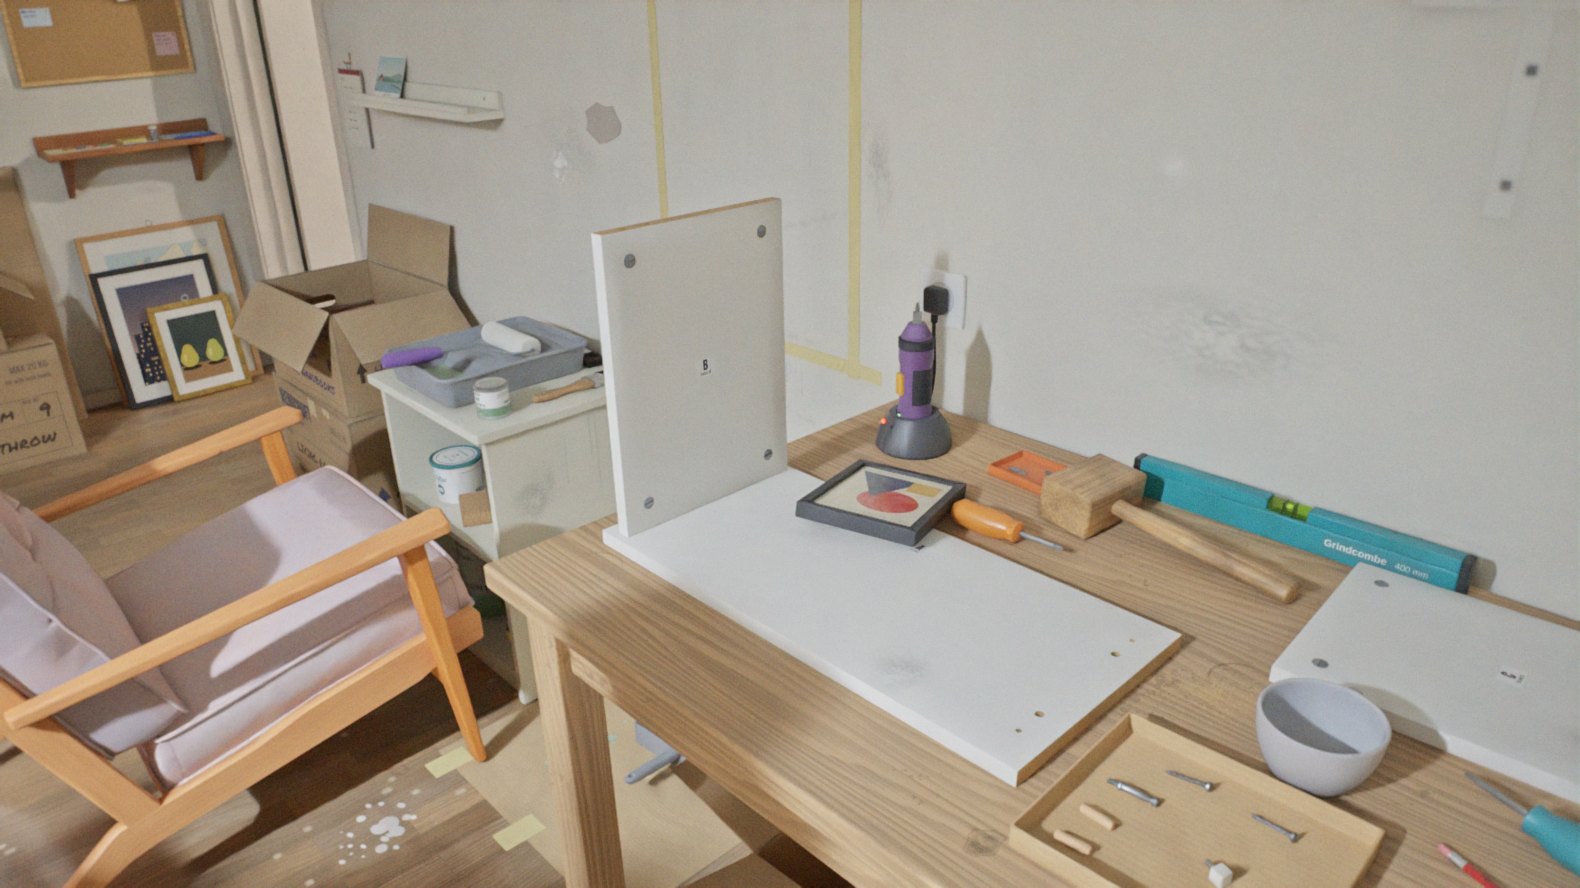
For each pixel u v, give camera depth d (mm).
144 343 3792
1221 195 1261
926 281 1624
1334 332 1212
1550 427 1078
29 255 3504
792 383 1937
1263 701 895
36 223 3545
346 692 1831
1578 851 771
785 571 1182
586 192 2239
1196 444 1383
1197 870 795
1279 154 1198
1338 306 1200
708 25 1819
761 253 1278
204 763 1716
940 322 1628
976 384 1624
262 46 3885
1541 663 996
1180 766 900
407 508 2389
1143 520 1249
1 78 3361
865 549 1224
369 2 2712
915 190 1598
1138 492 1309
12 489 3201
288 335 2631
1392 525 1227
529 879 1780
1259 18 1169
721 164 1901
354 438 2653
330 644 1810
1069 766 910
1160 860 805
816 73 1672
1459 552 1128
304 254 4211
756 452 1370
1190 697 993
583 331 2413
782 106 1748
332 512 2076
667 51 1917
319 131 3881
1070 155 1392
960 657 1028
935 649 1041
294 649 1780
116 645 1593
